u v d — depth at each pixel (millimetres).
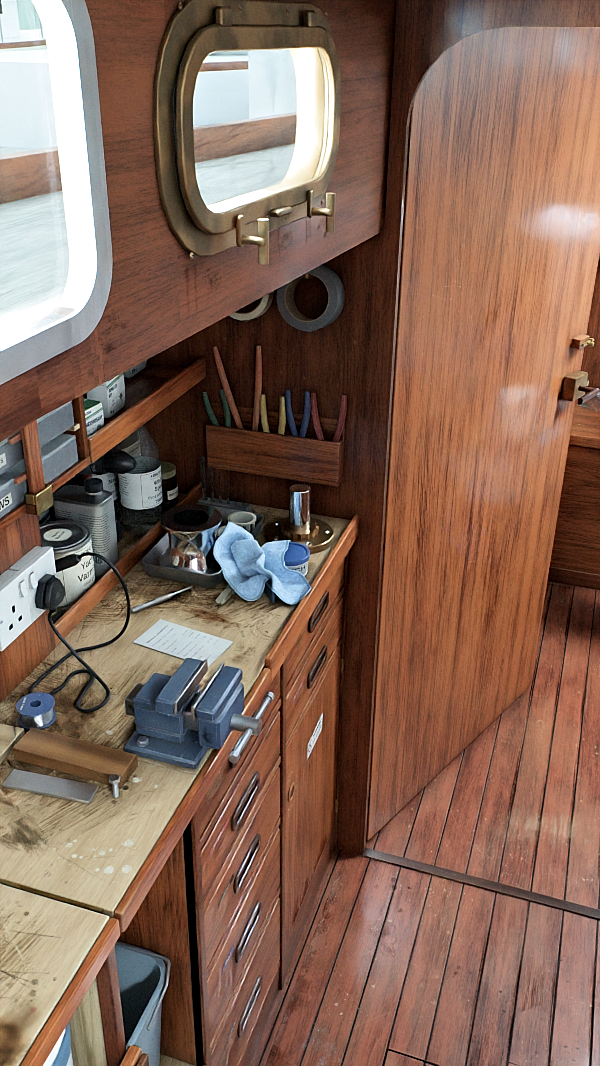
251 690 1388
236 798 1456
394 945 2060
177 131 921
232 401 1822
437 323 1805
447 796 2458
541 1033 1888
